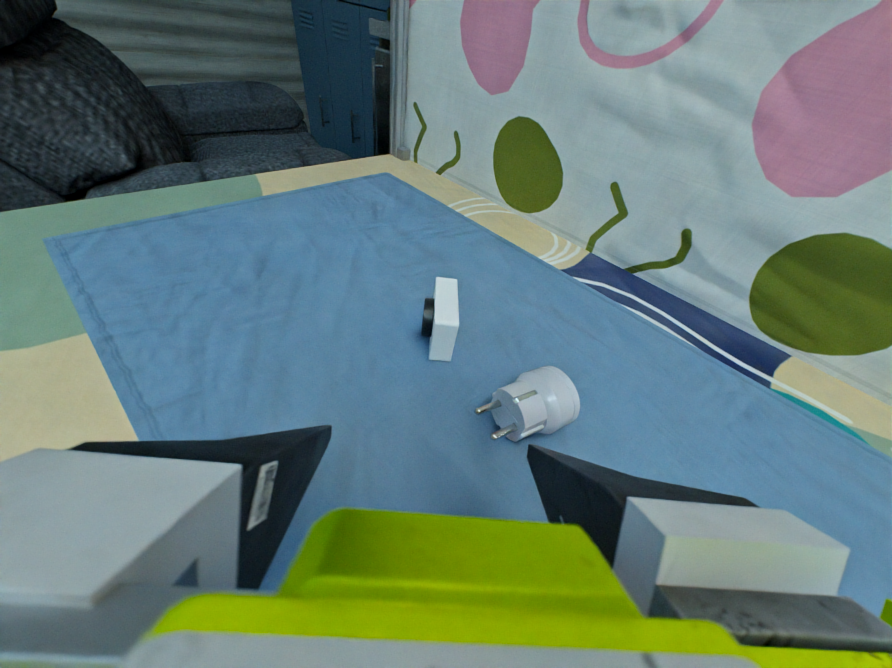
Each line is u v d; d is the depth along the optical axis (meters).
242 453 0.070
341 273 0.318
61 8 1.154
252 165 0.713
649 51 0.305
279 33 1.622
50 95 0.559
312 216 0.387
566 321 0.319
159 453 0.066
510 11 0.367
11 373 0.200
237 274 0.294
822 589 0.060
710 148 0.307
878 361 0.297
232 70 1.568
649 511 0.063
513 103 0.412
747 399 0.281
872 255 0.270
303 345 0.248
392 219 0.412
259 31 1.564
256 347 0.240
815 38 0.241
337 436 0.202
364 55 1.347
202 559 0.053
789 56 0.252
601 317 0.333
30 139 0.546
